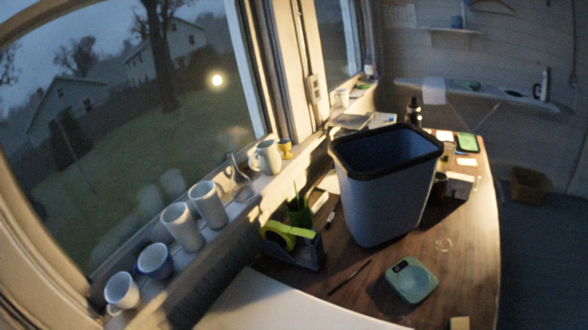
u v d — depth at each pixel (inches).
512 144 59.52
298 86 32.09
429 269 20.97
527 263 37.50
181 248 20.17
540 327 22.03
